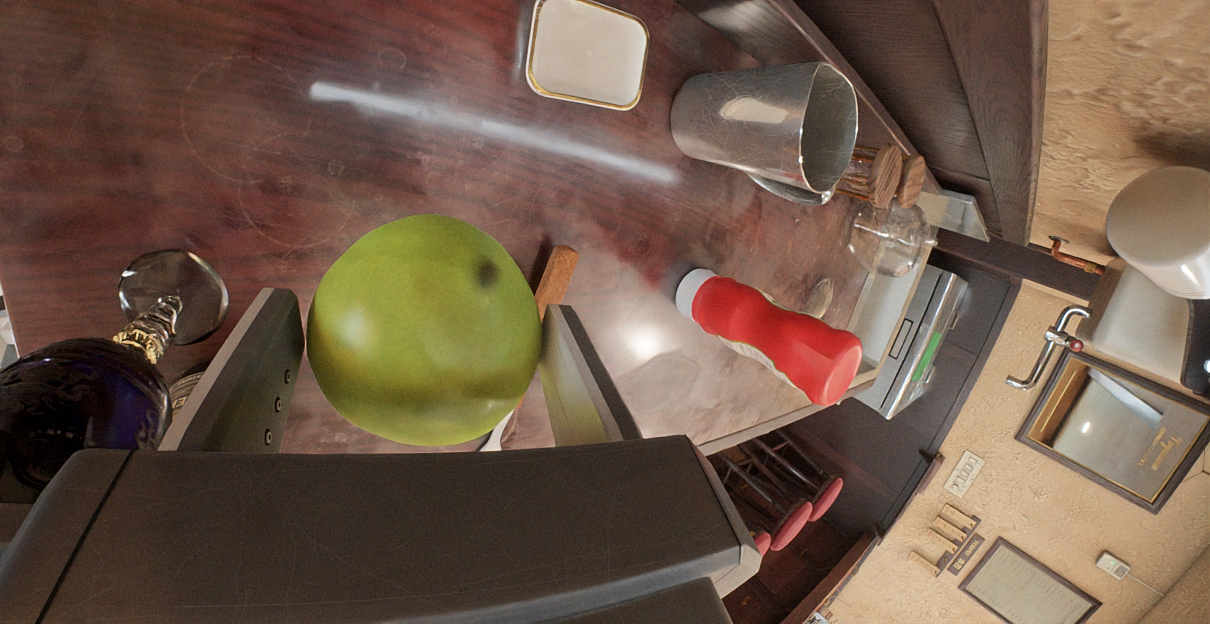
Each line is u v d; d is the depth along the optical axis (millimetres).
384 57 169
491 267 98
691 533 55
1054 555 1476
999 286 1800
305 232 178
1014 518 1646
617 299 320
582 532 50
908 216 670
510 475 54
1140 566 1198
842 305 607
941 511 1943
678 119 275
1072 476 1470
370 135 180
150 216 132
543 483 55
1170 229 180
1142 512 1228
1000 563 1653
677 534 54
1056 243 581
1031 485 1607
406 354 84
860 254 580
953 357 1975
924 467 2037
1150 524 1197
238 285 165
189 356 159
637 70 242
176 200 137
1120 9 126
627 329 339
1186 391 1154
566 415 103
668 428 436
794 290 486
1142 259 195
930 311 1625
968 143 359
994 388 1799
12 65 83
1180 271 180
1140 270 208
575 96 224
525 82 216
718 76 249
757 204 379
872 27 229
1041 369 541
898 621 2026
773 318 272
